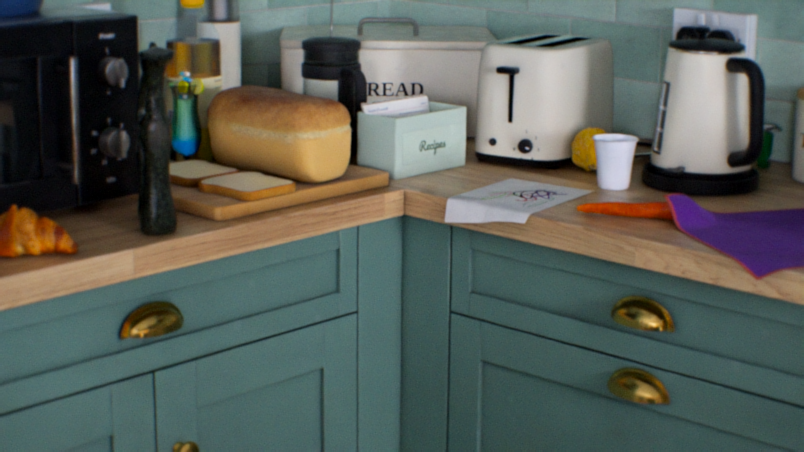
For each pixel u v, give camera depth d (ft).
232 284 6.858
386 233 7.544
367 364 7.606
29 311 6.010
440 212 7.260
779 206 7.162
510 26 9.361
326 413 7.440
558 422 7.189
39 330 6.094
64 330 6.190
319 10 9.537
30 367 6.090
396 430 7.865
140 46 8.536
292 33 8.927
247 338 6.951
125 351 6.424
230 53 8.482
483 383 7.474
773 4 8.104
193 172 7.174
